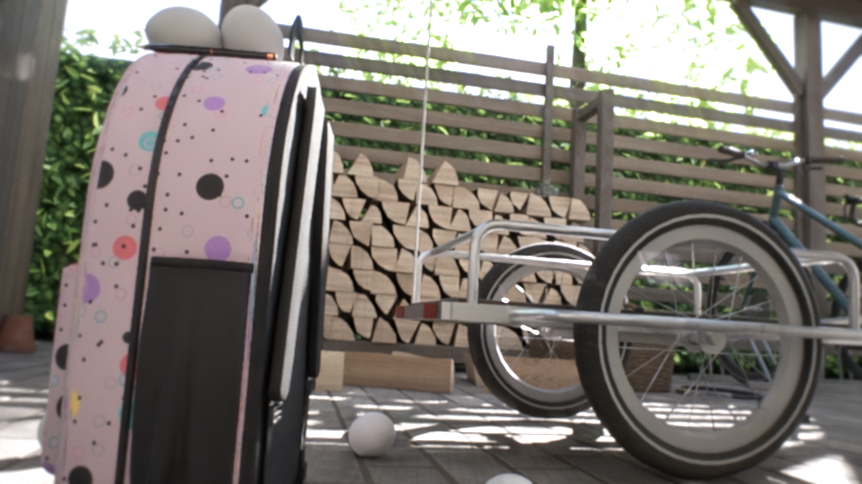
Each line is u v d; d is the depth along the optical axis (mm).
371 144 3566
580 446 1141
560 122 3825
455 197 2882
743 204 3634
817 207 3646
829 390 2891
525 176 3375
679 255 3513
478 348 1430
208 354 494
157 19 662
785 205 3690
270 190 527
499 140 3724
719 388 2559
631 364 2339
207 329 496
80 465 493
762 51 3767
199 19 669
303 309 697
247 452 501
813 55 3754
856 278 1071
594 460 1023
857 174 3822
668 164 3558
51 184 3205
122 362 503
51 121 3235
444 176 2873
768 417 932
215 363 494
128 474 493
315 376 755
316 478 797
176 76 575
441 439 1129
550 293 2933
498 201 2910
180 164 526
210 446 491
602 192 3011
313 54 3211
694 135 3613
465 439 1147
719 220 940
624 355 1499
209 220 518
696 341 933
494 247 2889
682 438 901
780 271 961
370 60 3269
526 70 3441
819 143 3695
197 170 525
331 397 1649
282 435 617
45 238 3103
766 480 935
